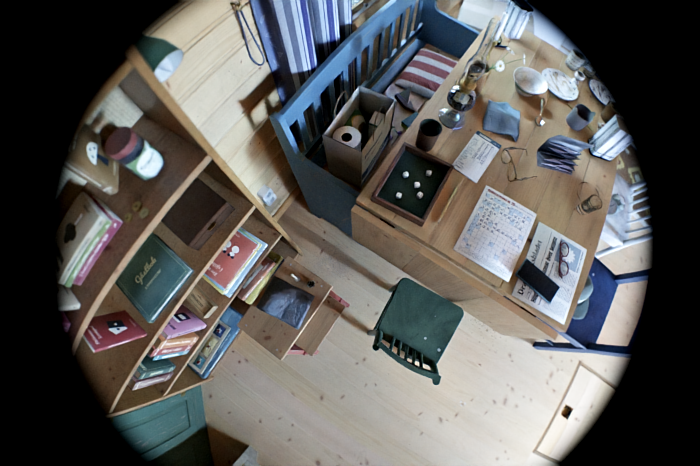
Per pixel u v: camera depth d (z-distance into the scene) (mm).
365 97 1051
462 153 903
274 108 1067
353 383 1393
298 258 1579
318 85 908
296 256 1510
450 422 1327
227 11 634
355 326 1471
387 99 1002
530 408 1328
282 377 1406
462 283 852
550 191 866
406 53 1423
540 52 1058
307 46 797
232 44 720
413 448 1297
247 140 1039
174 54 483
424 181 874
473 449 1284
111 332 654
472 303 971
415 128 938
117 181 555
